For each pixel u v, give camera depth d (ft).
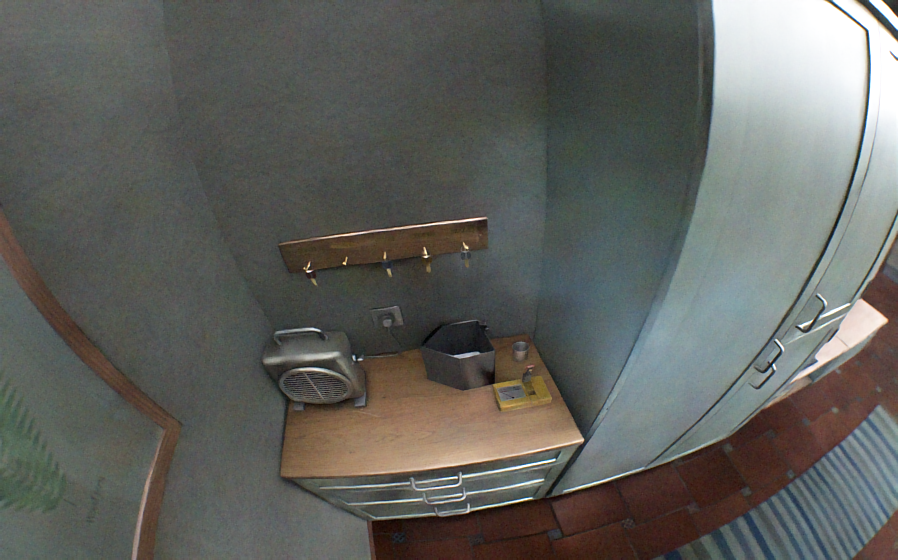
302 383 2.627
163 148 1.645
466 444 2.466
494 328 3.554
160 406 1.329
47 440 0.566
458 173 2.460
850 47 0.658
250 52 1.626
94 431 0.823
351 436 2.561
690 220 1.197
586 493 4.112
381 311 3.144
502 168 2.482
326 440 2.518
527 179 2.567
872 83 0.762
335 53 1.763
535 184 2.603
